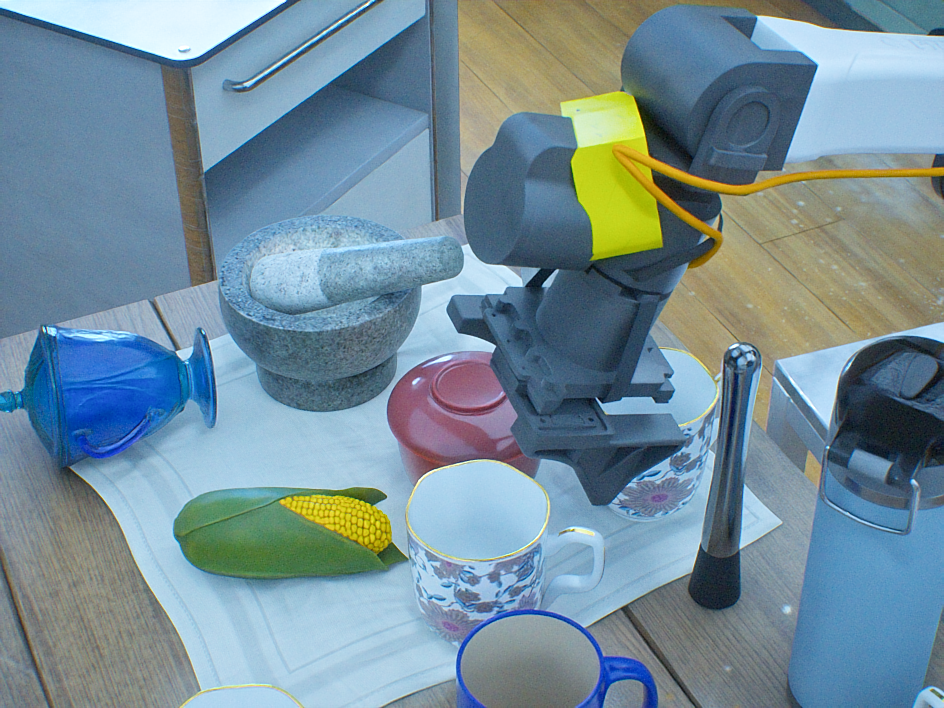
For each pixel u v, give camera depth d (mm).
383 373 1208
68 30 1543
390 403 1086
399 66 1923
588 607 1042
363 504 1052
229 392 1220
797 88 759
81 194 1700
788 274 2709
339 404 1196
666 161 764
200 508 1039
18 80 1653
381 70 1942
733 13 791
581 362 836
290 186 1814
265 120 1653
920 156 3005
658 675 999
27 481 1145
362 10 1694
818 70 761
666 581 1060
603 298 812
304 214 1775
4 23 1615
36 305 1863
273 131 1911
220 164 1854
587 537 964
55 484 1142
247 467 1153
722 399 949
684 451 1049
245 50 1585
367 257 1136
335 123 1923
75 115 1633
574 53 3336
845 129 796
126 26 1541
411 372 1102
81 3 1583
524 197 742
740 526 1010
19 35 1613
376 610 1044
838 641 898
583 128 763
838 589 878
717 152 745
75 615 1043
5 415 1202
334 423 1190
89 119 1624
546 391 820
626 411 1129
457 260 1120
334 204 1822
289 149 1878
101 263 1747
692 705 980
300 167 1846
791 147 779
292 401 1198
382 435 1179
